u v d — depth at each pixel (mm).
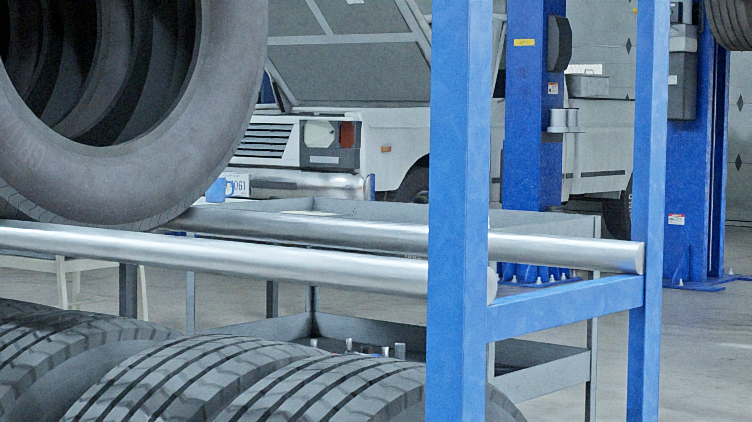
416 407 1624
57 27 2449
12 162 1830
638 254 1660
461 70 1332
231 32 2166
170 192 2068
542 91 8471
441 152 1352
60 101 2470
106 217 1973
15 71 2453
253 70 2203
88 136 2183
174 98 2338
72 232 1765
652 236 1680
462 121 1334
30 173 1854
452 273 1351
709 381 5529
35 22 2457
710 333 6734
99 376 1973
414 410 1619
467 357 1357
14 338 1975
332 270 1486
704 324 7019
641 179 1718
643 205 1718
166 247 1650
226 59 2163
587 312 1563
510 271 8597
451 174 1346
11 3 2443
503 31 9670
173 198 2076
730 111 13727
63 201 1905
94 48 2498
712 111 8845
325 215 3395
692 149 8595
